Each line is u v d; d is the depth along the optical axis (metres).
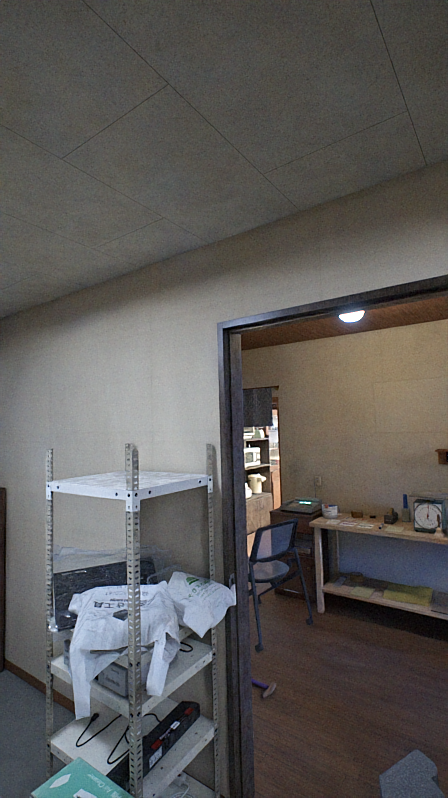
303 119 1.116
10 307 2.745
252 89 1.011
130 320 2.164
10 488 2.828
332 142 1.211
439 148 1.251
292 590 3.744
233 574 1.738
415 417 3.511
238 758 1.688
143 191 1.436
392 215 1.396
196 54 0.912
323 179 1.395
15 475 2.795
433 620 3.263
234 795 1.660
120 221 1.641
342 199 1.503
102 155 1.241
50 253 1.921
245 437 6.086
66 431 2.465
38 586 2.577
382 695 2.390
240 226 1.710
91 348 2.353
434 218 1.319
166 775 1.464
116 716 1.770
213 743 1.725
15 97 1.016
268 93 1.025
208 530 1.784
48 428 2.581
